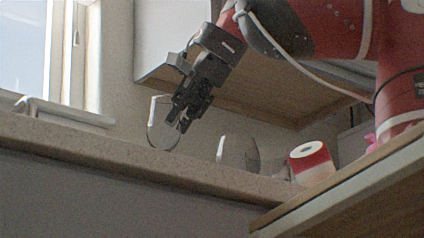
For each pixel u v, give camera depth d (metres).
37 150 1.224
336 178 1.121
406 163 1.004
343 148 2.394
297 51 1.361
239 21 1.387
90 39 2.214
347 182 1.101
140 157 1.303
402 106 1.202
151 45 2.163
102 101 2.121
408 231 1.311
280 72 2.222
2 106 1.936
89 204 1.238
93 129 2.063
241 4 1.377
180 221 1.325
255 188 1.422
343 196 1.104
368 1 1.341
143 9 2.233
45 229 1.183
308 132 2.527
